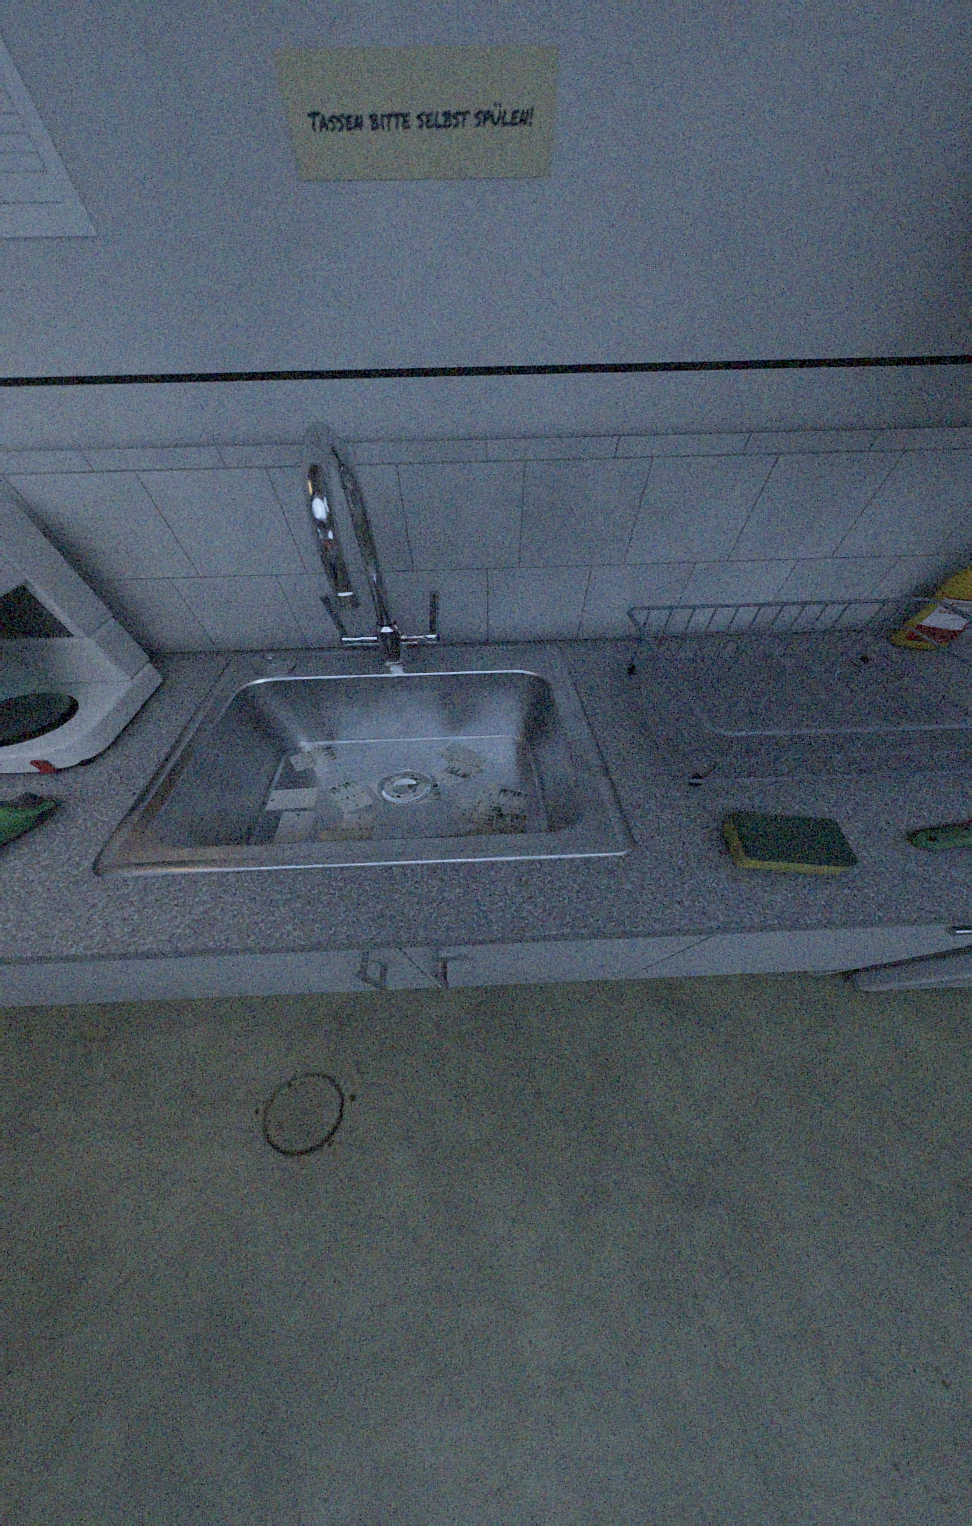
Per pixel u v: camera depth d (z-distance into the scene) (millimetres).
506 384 469
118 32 300
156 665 724
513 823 667
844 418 507
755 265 403
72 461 507
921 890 409
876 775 488
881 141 349
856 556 649
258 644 744
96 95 319
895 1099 953
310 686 700
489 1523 618
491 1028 1065
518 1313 751
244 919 399
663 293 416
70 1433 675
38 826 481
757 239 390
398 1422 677
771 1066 1000
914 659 699
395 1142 915
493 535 600
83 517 559
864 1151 893
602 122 337
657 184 363
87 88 317
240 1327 745
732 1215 831
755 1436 663
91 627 552
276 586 653
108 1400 695
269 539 593
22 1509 631
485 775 744
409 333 432
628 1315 748
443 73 317
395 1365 715
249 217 369
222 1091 983
